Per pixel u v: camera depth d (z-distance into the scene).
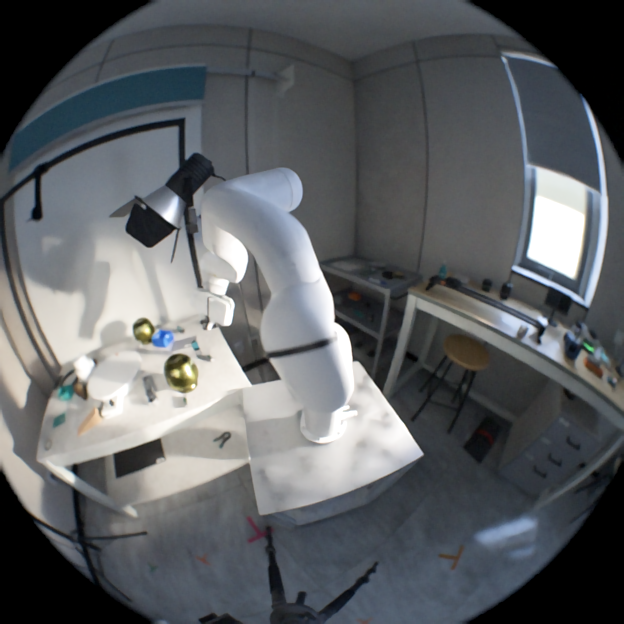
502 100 0.383
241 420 1.061
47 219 0.374
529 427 0.620
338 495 0.335
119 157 0.552
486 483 0.656
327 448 0.445
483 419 1.076
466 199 0.964
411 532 0.563
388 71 0.826
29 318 0.430
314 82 0.971
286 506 0.314
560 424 0.354
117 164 0.564
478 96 0.496
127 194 0.680
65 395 0.415
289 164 1.234
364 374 0.668
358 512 0.729
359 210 1.742
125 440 0.420
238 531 0.618
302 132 1.162
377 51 0.735
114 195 0.632
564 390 0.441
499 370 1.057
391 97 0.972
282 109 0.994
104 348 0.775
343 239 1.820
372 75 0.943
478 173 0.817
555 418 0.395
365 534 0.609
